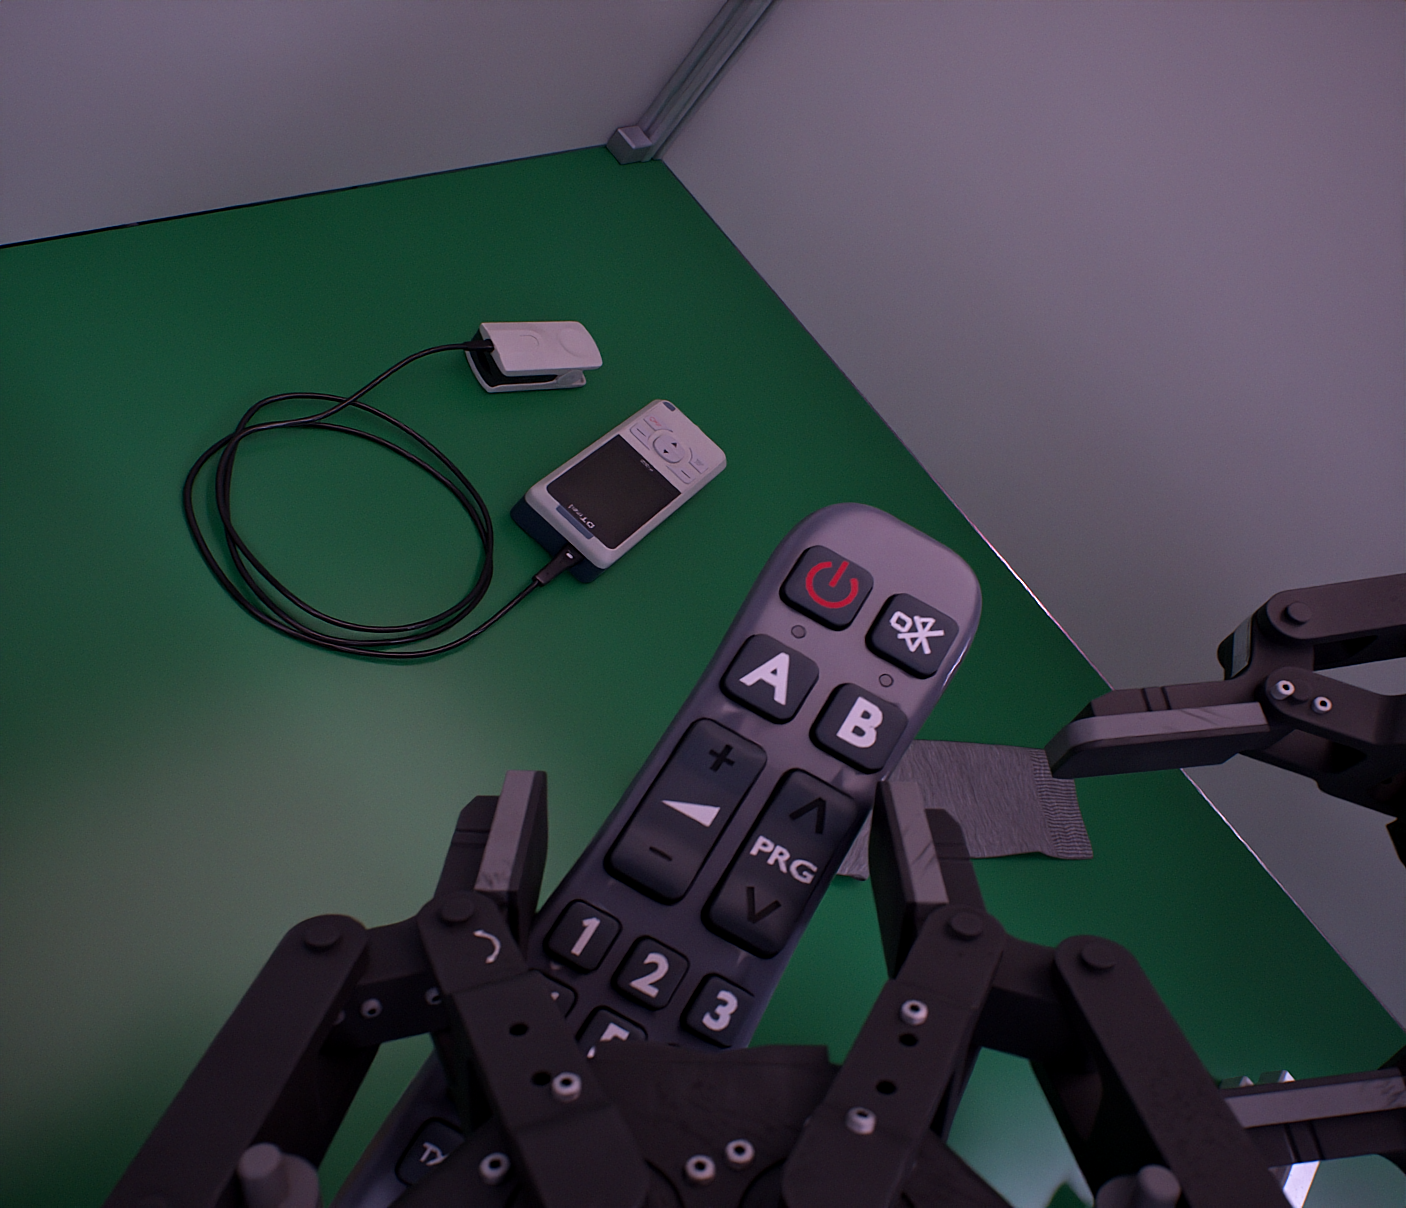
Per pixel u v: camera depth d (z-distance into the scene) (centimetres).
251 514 52.4
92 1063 39.5
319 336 59.1
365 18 53.4
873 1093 15.2
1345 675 69.9
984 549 79.4
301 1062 16.0
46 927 40.7
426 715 52.1
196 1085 15.5
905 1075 15.4
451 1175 14.5
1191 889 73.5
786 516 70.7
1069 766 24.4
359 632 52.3
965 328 74.2
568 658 57.5
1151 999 17.5
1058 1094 18.2
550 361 63.2
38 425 49.3
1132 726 23.6
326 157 61.2
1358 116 57.6
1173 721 23.7
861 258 76.2
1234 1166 14.9
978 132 68.4
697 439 65.3
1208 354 66.4
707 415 71.4
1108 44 62.5
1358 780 25.1
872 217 74.5
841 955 57.4
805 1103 15.7
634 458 62.1
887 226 74.2
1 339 50.2
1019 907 65.1
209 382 54.5
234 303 57.4
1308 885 77.3
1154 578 74.2
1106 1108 16.6
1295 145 59.6
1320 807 74.4
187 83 50.3
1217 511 70.0
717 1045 21.5
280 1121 15.6
